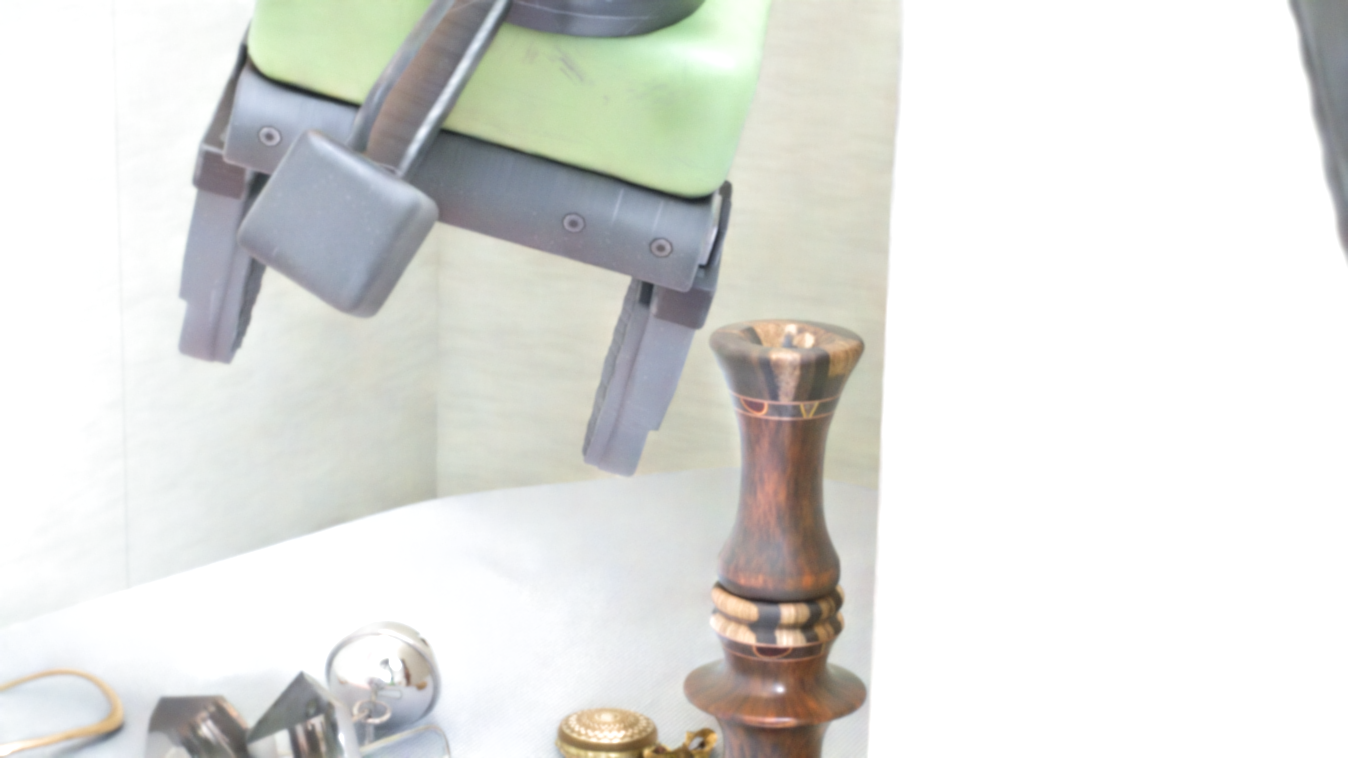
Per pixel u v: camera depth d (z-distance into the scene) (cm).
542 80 56.5
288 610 92.4
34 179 97.1
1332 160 32.9
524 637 90.5
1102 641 63.9
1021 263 62.8
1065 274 62.5
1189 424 62.1
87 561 102.5
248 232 49.3
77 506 101.5
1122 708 64.1
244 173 59.1
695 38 56.3
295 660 88.1
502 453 123.2
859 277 114.9
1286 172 60.1
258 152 58.1
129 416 103.6
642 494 105.1
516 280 121.2
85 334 100.7
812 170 114.7
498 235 58.7
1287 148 60.0
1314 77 33.2
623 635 90.9
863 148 113.6
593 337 120.3
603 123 56.9
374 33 56.2
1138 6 60.6
